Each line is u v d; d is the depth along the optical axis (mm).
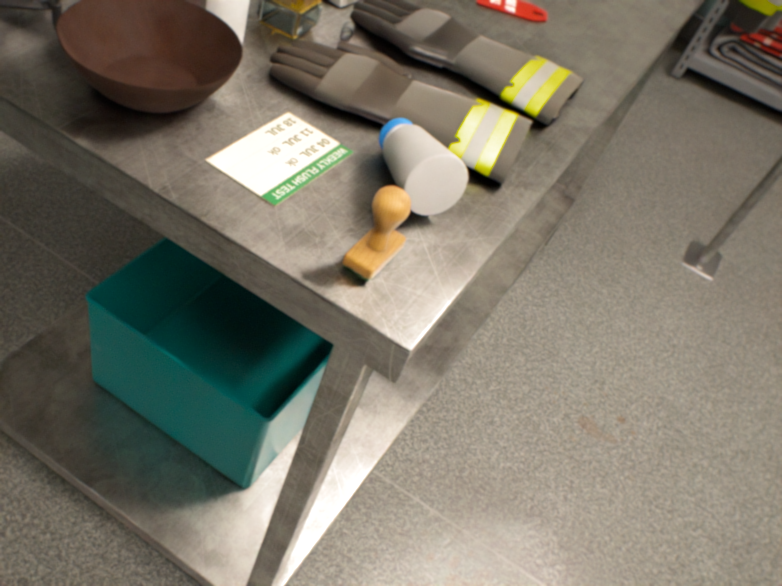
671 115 2839
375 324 621
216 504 1251
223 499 1259
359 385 699
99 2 771
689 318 2105
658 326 2059
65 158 721
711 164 2665
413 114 796
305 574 1418
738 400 1935
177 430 1282
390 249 658
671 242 2319
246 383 1415
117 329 1193
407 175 680
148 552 1387
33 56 769
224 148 732
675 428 1832
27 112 713
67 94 739
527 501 1616
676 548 1612
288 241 665
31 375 1341
